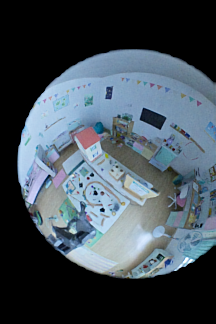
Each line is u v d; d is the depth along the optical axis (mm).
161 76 511
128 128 1955
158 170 2186
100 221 689
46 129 612
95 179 1055
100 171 939
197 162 1523
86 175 1046
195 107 691
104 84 1167
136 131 2229
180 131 1312
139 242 850
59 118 947
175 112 1128
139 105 1492
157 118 1437
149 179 1930
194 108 728
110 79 952
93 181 1018
